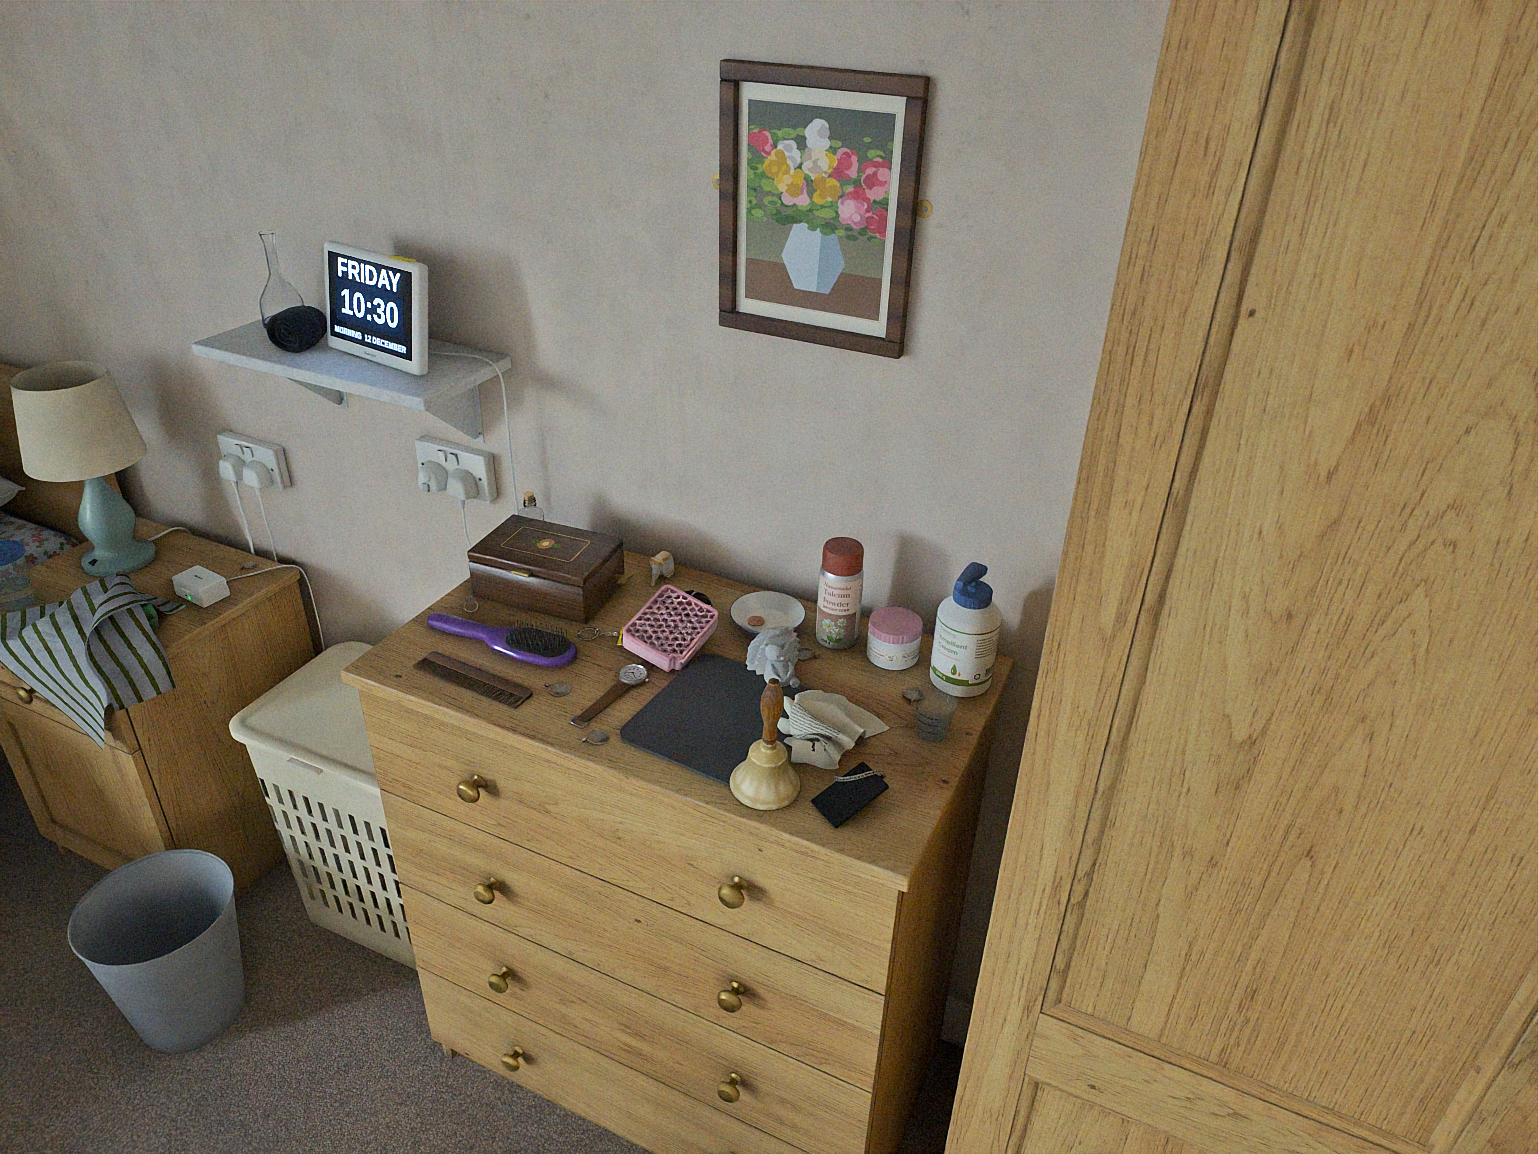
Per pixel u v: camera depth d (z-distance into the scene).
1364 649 0.709
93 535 2.029
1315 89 0.580
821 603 1.481
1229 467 0.692
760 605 1.573
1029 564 1.444
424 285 1.530
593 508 1.741
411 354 1.565
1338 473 0.665
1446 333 0.606
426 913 1.655
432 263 1.652
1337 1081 0.883
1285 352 0.646
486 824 1.471
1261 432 0.674
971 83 1.199
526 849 1.458
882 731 1.354
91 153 1.870
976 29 1.171
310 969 2.043
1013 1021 1.006
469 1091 1.842
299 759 1.804
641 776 1.274
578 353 1.610
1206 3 0.577
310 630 2.248
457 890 1.584
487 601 1.584
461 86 1.485
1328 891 0.805
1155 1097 0.972
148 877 1.918
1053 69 1.157
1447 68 0.551
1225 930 0.862
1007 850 0.913
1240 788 0.797
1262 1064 0.910
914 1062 1.682
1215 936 0.869
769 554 1.628
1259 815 0.800
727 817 1.229
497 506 1.836
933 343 1.359
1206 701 0.776
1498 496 0.632
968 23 1.172
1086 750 0.831
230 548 2.155
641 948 1.446
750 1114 1.518
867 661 1.482
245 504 2.144
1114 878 0.887
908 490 1.473
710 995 1.427
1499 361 0.601
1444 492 0.644
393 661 1.454
